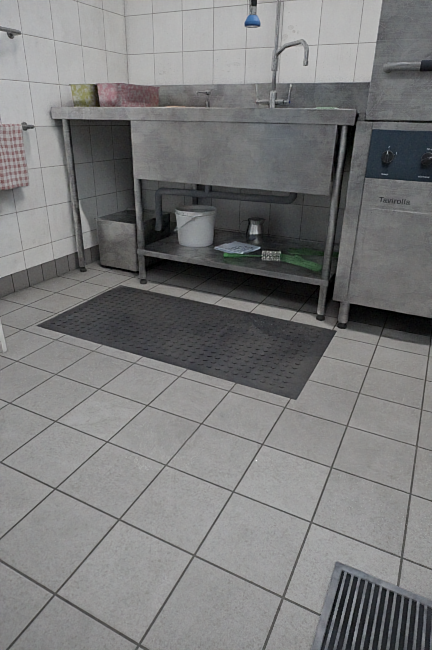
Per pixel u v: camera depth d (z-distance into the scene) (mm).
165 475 1145
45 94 2229
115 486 1107
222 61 2454
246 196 2283
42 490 1091
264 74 2381
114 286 2411
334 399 1470
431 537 985
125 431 1302
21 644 770
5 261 2222
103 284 2436
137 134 2086
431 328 1990
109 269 2677
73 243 2621
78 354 1717
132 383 1537
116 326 1944
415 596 856
